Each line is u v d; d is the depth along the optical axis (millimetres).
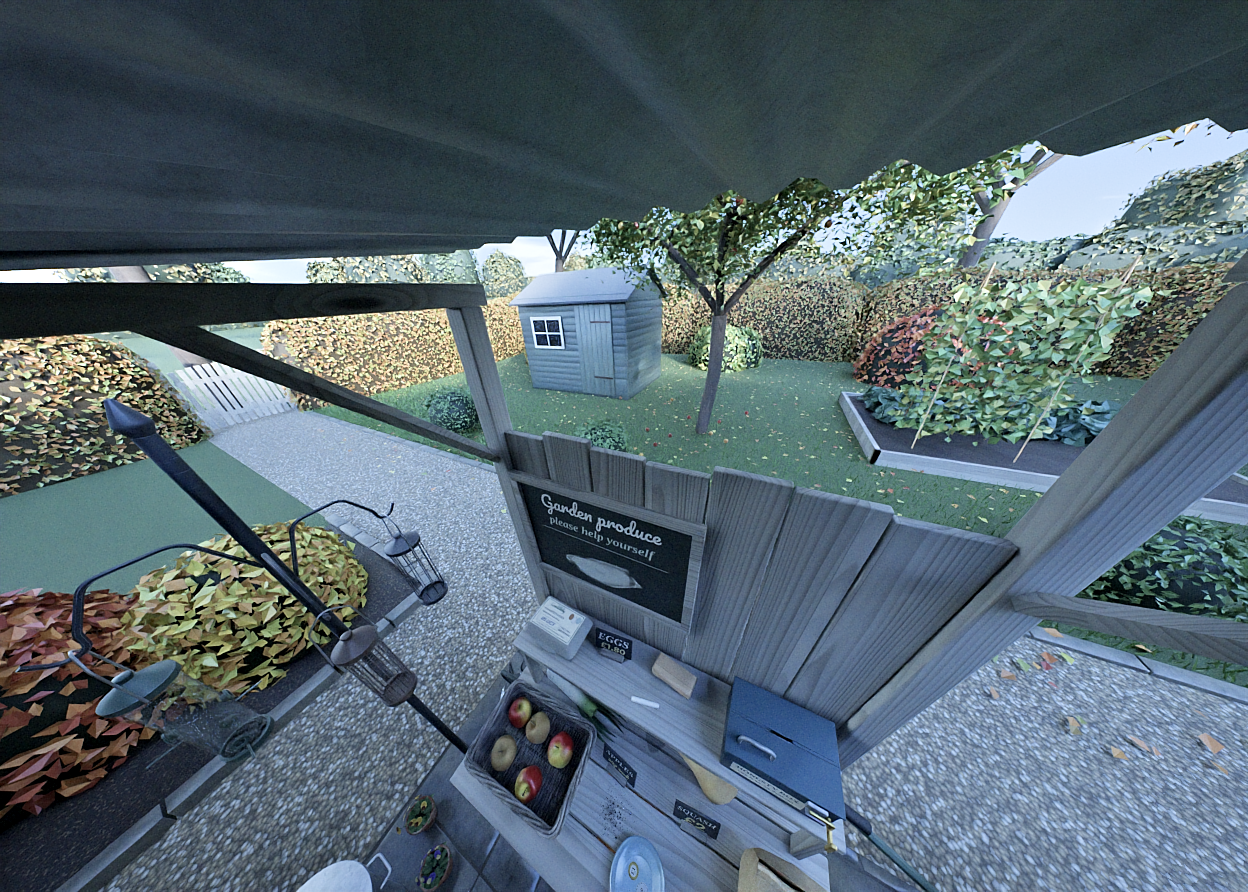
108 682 415
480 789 695
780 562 426
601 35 64
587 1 53
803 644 485
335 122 101
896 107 108
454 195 161
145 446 422
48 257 195
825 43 93
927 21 72
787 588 443
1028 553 278
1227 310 184
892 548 341
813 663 496
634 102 117
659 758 731
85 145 75
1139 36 89
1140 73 98
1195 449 197
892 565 351
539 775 673
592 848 612
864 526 344
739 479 392
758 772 481
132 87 71
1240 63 117
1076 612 239
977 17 65
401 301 388
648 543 534
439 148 131
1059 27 91
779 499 379
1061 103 124
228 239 216
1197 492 205
